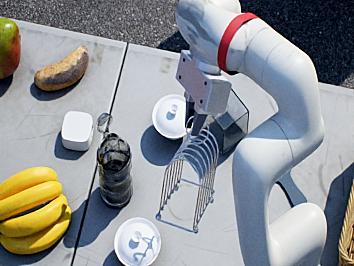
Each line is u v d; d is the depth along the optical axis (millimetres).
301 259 1590
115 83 2107
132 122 2051
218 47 1482
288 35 3154
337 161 1995
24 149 2016
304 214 1596
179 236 1903
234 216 1926
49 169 1898
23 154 2009
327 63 3091
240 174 1447
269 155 1433
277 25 3177
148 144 2020
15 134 2036
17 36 2047
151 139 2027
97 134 2035
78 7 3225
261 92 2092
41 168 1888
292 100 1423
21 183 1869
